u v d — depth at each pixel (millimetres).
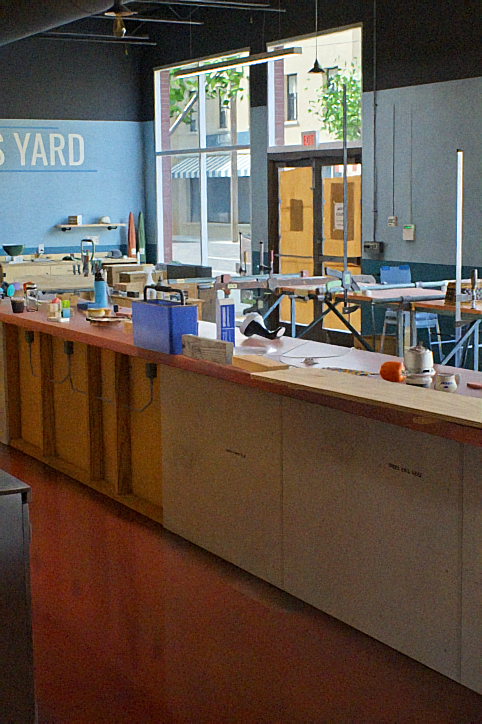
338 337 13256
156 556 5977
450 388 3976
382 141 12168
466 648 4340
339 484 4973
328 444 5022
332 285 8075
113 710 4201
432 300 7737
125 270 14736
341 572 5010
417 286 8749
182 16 15681
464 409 3578
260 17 14014
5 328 8587
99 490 7292
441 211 11451
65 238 16562
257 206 14399
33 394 8446
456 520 4333
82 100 16463
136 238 17078
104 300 7281
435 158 11468
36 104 16155
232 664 4597
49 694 4343
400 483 4608
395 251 12119
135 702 4265
